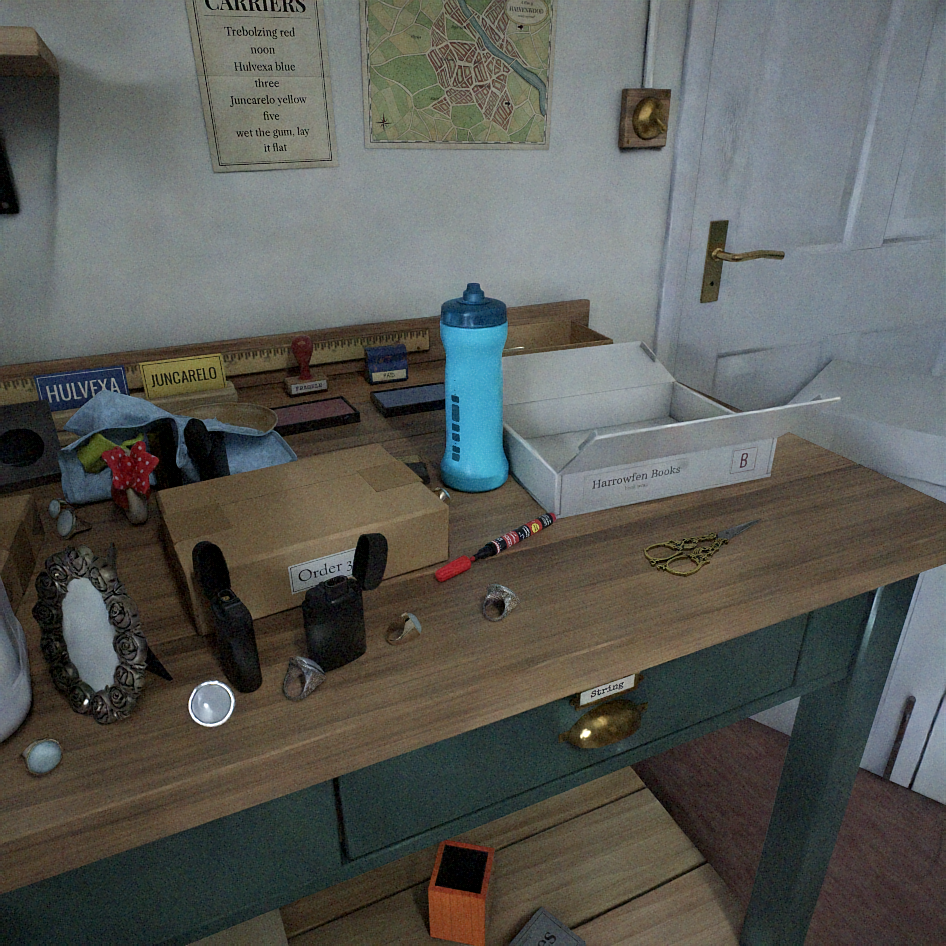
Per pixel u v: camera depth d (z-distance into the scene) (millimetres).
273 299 1065
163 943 530
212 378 961
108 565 442
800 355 1588
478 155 1107
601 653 545
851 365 1583
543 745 623
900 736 1426
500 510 727
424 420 944
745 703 738
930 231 1609
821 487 769
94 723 474
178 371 944
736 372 1523
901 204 1533
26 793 425
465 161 1102
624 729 629
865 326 1627
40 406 797
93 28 856
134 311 994
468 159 1103
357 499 629
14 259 914
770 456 779
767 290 1463
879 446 1301
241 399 1018
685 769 1554
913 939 1231
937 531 687
